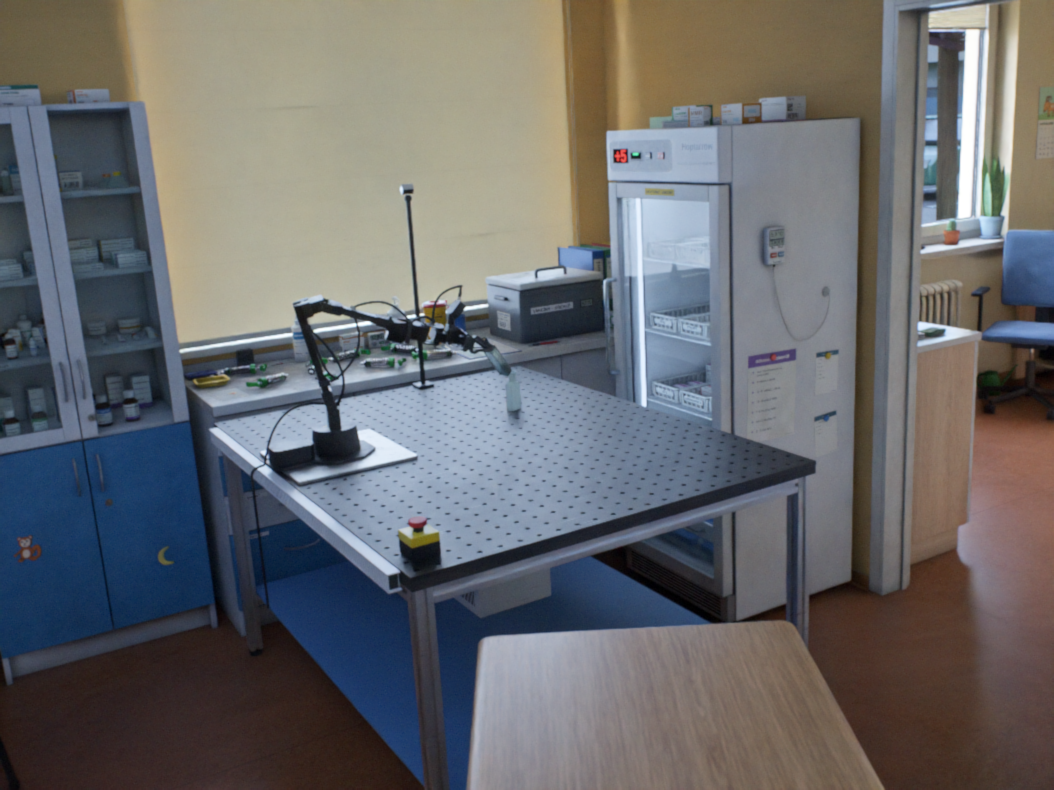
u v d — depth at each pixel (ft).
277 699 10.807
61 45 11.797
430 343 9.778
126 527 11.687
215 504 12.249
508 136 14.772
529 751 5.361
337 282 13.883
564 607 10.786
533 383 12.142
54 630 11.498
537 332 13.853
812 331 11.470
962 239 20.720
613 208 12.100
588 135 15.488
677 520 8.282
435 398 11.713
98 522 11.524
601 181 15.749
